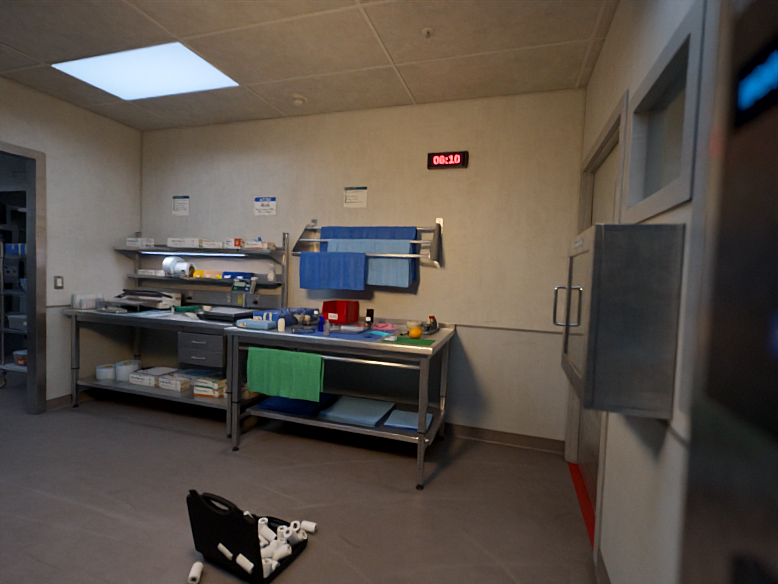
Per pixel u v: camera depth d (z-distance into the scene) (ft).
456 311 10.507
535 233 9.841
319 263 10.397
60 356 11.550
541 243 9.805
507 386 10.157
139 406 11.964
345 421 9.150
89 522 6.553
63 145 11.354
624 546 4.725
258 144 12.243
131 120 12.700
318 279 10.435
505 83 9.358
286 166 11.962
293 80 9.604
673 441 3.499
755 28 1.083
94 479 7.854
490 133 10.101
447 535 6.564
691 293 3.212
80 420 10.744
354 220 11.330
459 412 10.561
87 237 12.116
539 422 9.944
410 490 7.886
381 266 10.219
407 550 6.172
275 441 9.892
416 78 9.279
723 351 1.161
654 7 4.651
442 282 10.599
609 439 5.657
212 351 9.945
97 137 12.254
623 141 5.627
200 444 9.570
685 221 3.493
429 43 7.854
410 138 10.750
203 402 10.249
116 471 8.187
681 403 3.292
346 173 11.363
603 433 5.871
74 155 11.647
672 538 3.417
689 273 3.268
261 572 5.226
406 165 10.808
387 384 11.168
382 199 11.050
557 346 9.760
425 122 10.610
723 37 1.283
